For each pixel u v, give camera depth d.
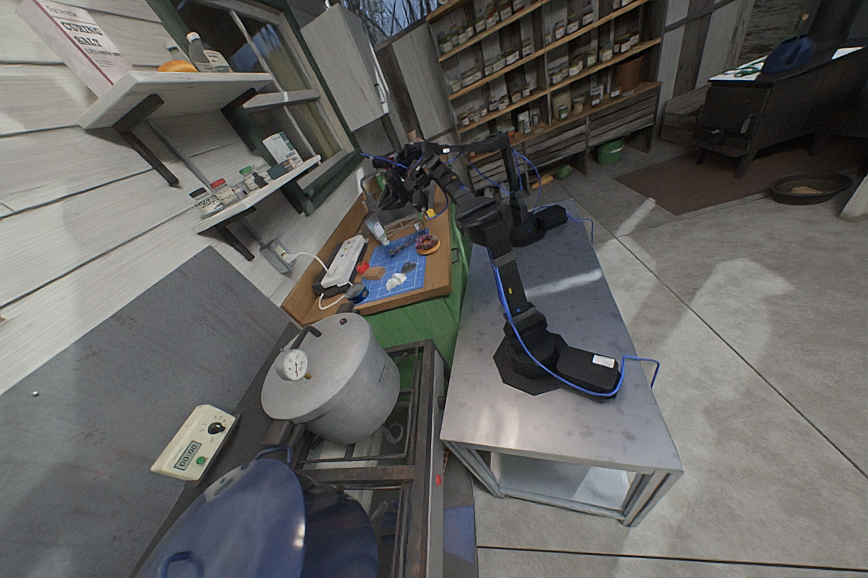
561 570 0.874
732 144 1.817
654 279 1.540
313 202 1.288
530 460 1.009
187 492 0.532
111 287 0.557
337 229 1.410
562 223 1.110
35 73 0.534
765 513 0.798
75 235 0.527
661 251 1.668
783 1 1.935
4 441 0.397
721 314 1.257
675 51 2.368
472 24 2.314
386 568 0.865
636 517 0.770
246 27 2.381
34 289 0.467
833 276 1.189
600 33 2.298
